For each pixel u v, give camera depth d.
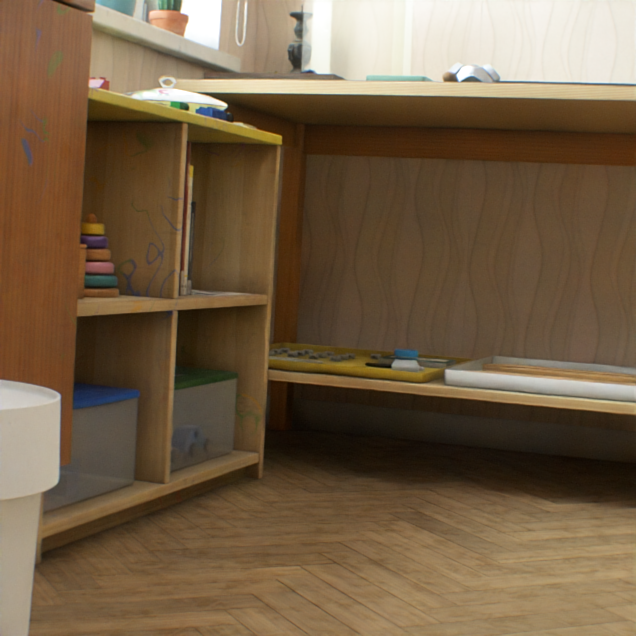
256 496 2.267
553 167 2.933
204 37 2.979
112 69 2.518
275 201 2.414
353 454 2.790
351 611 1.580
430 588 1.710
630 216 2.877
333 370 2.482
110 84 2.515
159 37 2.598
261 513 2.127
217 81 2.481
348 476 2.519
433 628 1.526
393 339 3.076
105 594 1.587
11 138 1.458
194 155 2.460
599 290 2.906
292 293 3.062
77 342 2.113
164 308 2.017
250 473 2.441
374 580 1.736
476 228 2.999
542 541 2.030
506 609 1.625
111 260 2.087
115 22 2.425
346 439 3.001
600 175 2.897
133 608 1.535
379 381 2.421
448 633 1.509
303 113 2.793
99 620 1.476
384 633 1.495
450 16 3.003
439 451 2.899
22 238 1.496
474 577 1.781
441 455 2.842
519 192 2.962
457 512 2.225
